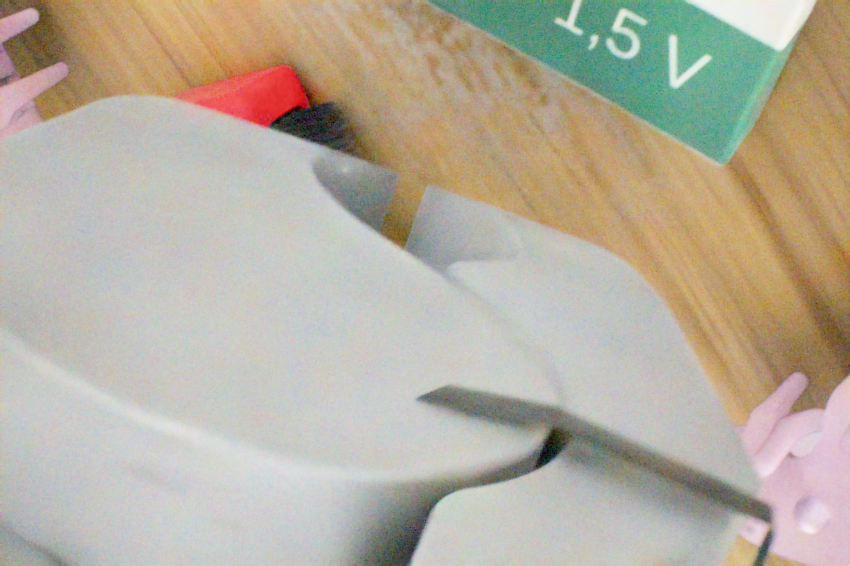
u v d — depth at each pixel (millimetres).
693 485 57
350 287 74
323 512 50
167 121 102
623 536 52
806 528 141
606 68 135
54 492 50
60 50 235
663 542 53
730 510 60
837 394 143
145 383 50
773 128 143
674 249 165
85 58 231
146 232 70
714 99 128
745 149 148
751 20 119
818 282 152
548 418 59
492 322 78
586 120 162
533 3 136
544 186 174
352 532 51
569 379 72
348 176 126
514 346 74
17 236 62
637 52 131
